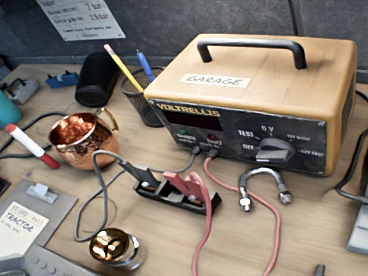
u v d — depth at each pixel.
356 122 0.459
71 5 0.661
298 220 0.379
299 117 0.322
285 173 0.434
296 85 0.341
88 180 0.529
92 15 0.666
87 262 0.414
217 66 0.407
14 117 0.725
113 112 0.647
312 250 0.345
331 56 0.361
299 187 0.412
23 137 0.498
